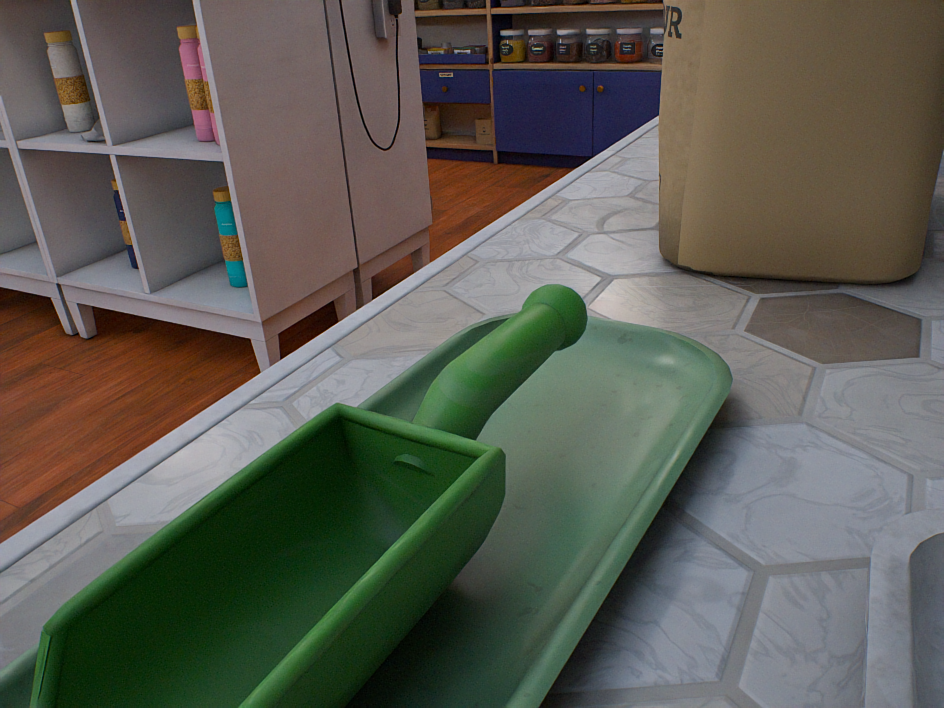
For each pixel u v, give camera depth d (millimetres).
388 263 2287
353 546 167
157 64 1899
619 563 154
